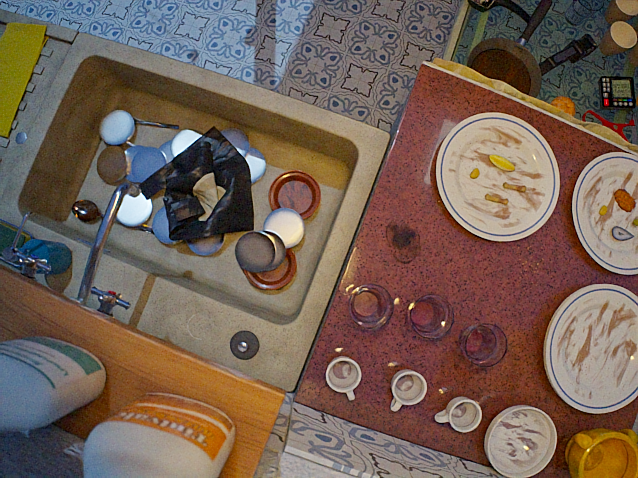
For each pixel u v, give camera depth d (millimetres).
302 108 970
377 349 838
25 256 664
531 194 860
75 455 387
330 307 850
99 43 991
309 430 697
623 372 809
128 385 424
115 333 429
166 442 311
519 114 886
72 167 1124
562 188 870
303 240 1141
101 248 716
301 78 1896
